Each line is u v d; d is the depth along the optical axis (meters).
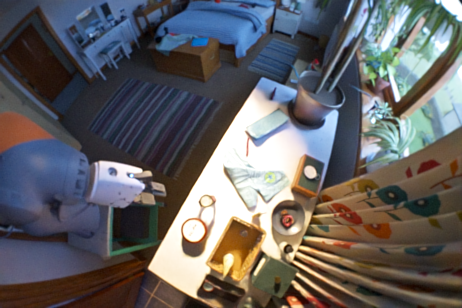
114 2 1.606
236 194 0.606
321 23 2.118
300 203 0.584
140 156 1.723
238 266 0.515
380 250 0.188
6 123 0.079
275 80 2.056
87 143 1.839
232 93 1.980
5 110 0.549
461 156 0.062
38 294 0.237
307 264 0.495
